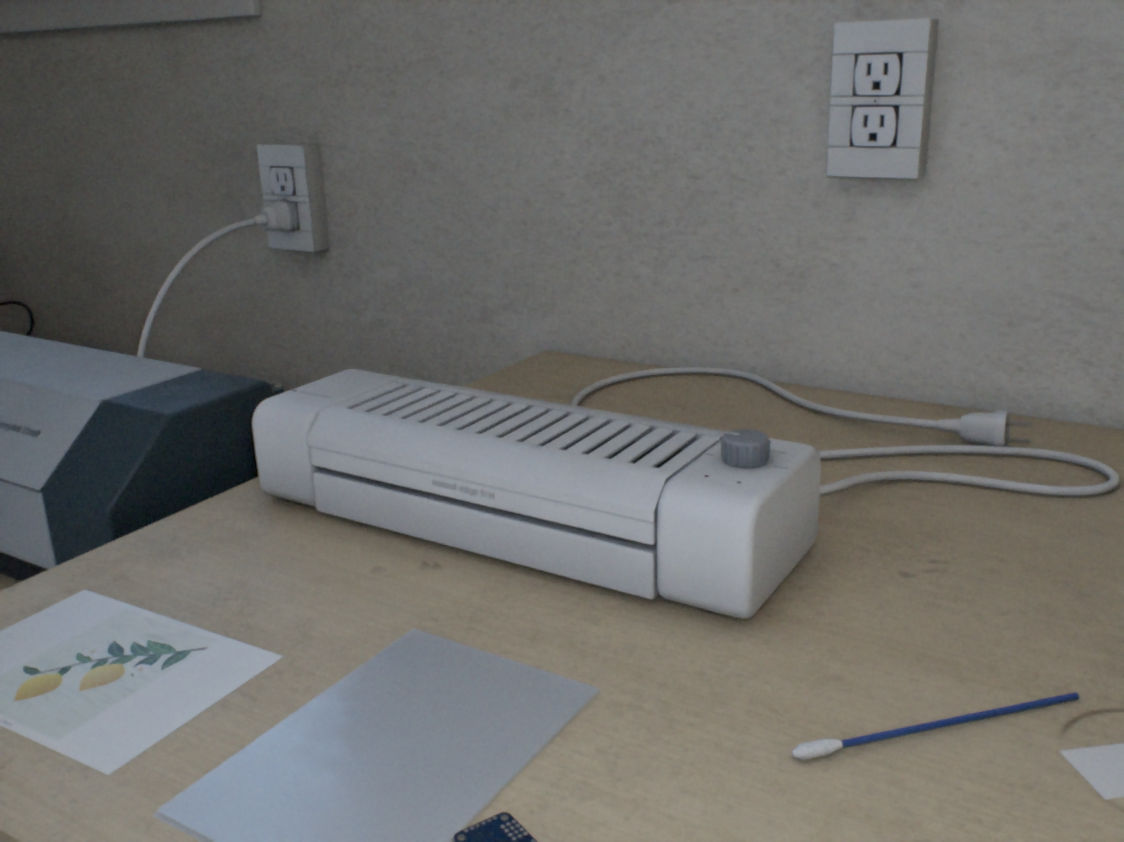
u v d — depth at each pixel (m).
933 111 0.800
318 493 0.664
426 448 0.611
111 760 0.439
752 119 0.878
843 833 0.386
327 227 1.172
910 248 0.839
